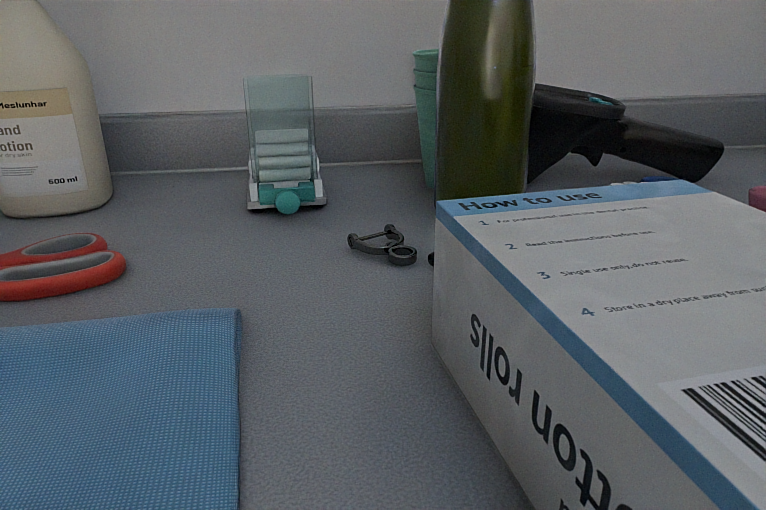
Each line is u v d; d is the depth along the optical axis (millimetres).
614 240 211
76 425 224
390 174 550
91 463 206
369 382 255
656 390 131
